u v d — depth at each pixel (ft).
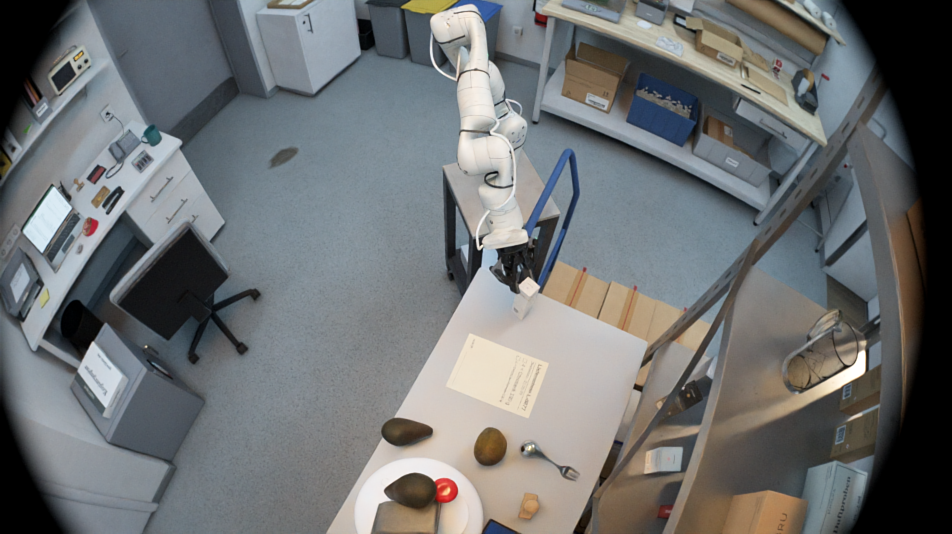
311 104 9.484
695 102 7.826
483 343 3.464
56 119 4.382
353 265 7.244
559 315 3.586
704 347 2.218
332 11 8.365
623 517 2.557
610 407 3.180
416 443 3.060
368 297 6.948
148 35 6.272
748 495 1.391
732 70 5.915
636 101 7.684
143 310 4.111
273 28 7.952
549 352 3.424
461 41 2.690
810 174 1.459
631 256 7.360
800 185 1.555
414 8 8.712
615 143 8.824
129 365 4.476
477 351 3.430
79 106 4.780
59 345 5.268
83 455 3.328
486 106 2.573
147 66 6.718
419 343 6.567
